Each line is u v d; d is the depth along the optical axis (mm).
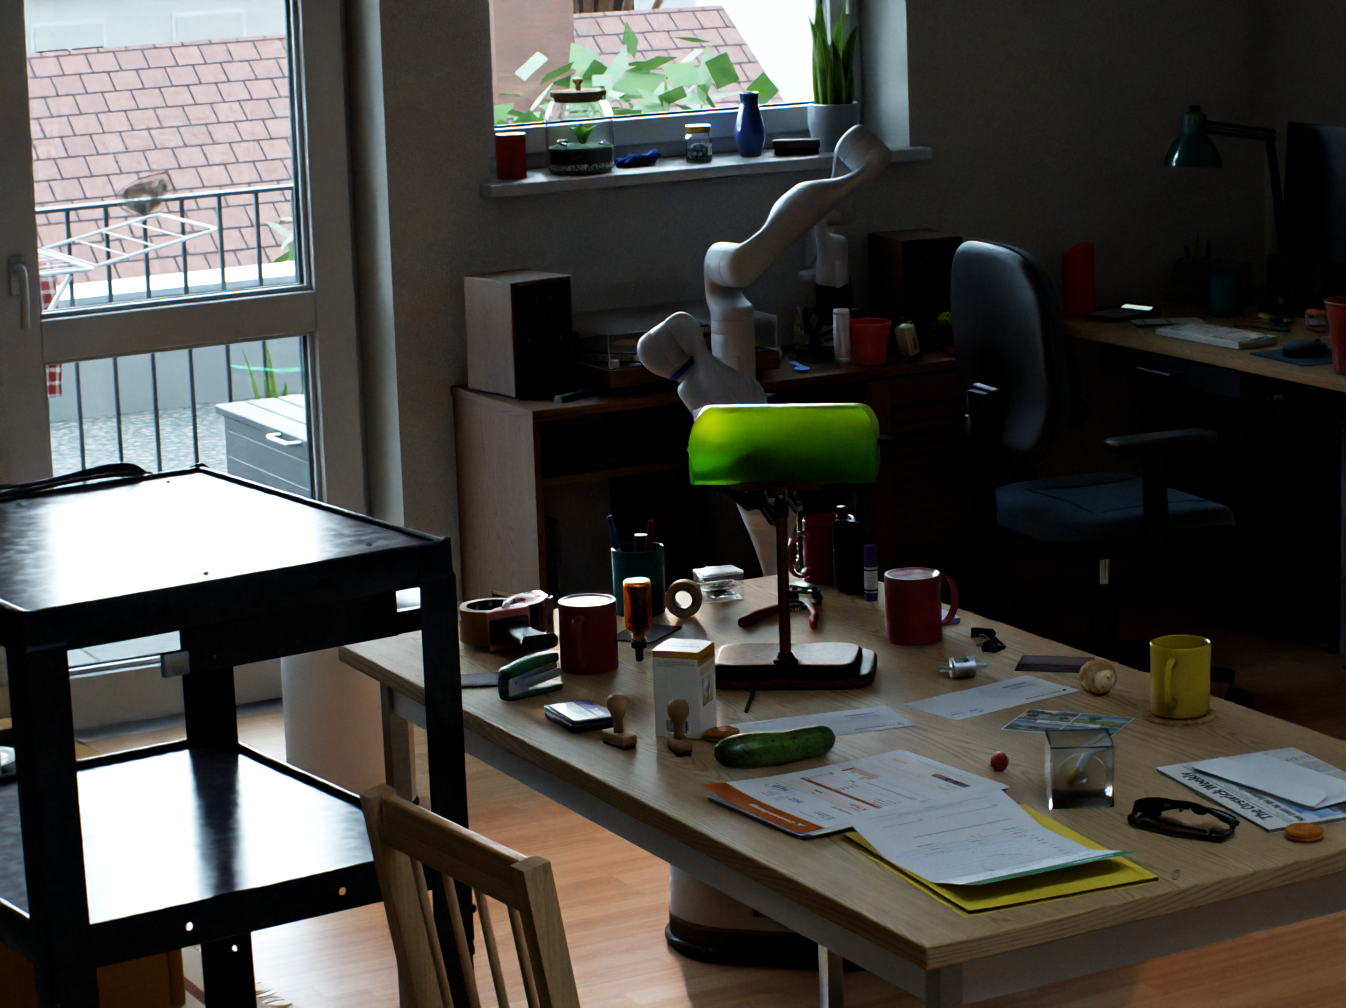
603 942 5580
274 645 3795
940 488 7281
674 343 4955
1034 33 7739
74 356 6864
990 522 6774
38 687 3562
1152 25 7903
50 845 3599
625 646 4616
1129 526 6670
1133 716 4152
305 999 5338
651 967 5446
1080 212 7890
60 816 3602
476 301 6967
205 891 3793
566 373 6964
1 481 6692
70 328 6849
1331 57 7841
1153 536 6633
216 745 4426
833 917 3481
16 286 6764
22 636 3550
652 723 4205
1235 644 7464
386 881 3538
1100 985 5272
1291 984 5231
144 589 3666
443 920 3929
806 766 3984
